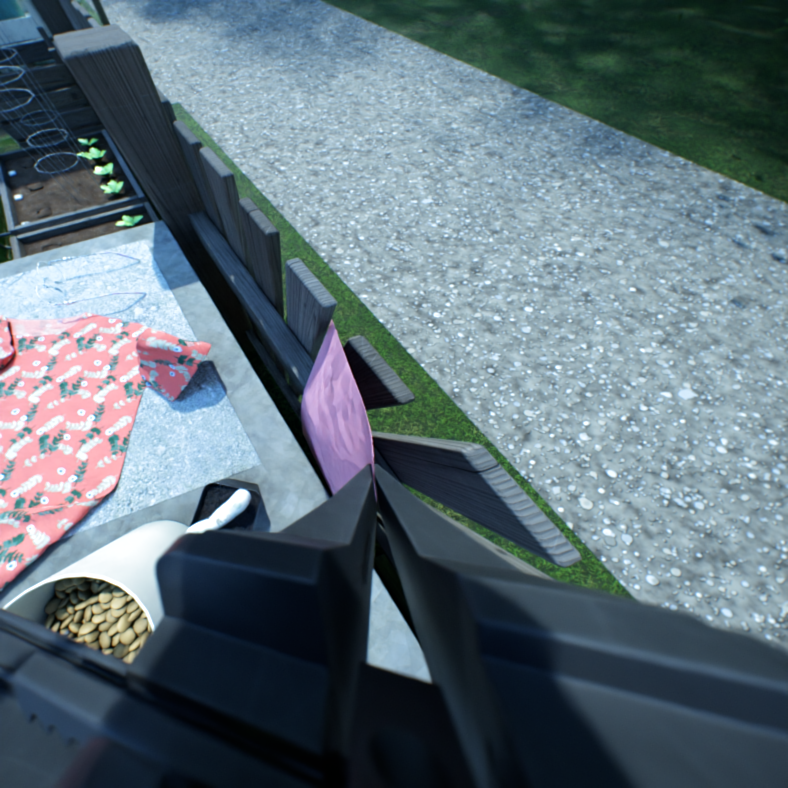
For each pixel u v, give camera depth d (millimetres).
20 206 1503
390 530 74
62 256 486
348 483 84
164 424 345
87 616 203
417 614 56
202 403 354
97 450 333
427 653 52
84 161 1667
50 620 204
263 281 377
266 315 395
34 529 294
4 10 1553
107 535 296
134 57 291
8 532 297
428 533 55
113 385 369
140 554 215
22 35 1622
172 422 346
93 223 1399
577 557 125
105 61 287
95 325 414
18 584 281
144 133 359
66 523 289
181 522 298
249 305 405
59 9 900
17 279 466
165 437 338
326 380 230
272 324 388
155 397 361
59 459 330
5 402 366
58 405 361
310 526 60
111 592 211
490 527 165
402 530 59
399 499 72
